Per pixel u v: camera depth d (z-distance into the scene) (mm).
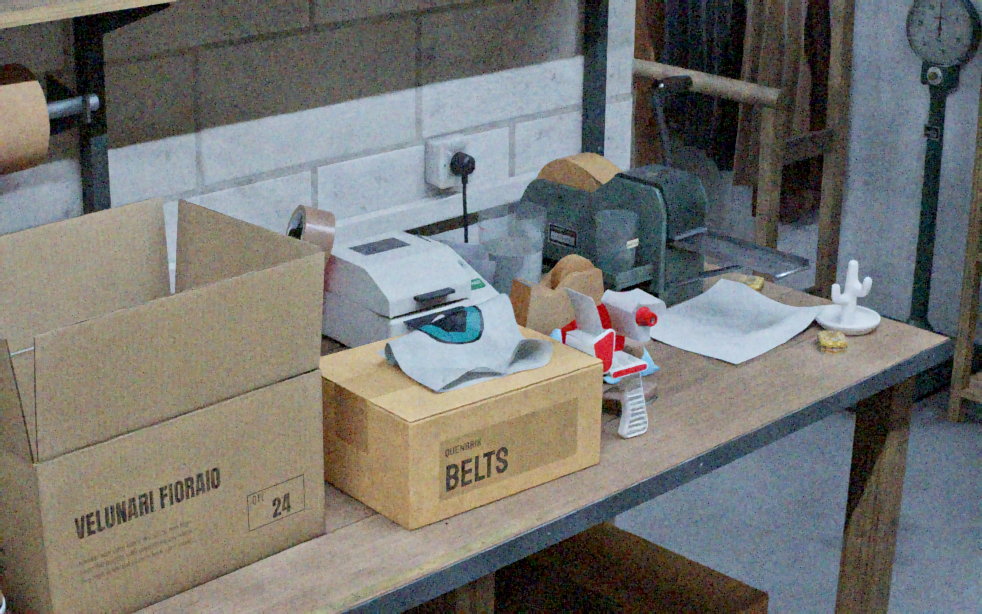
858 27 5046
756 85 4771
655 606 2903
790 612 3641
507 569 2800
